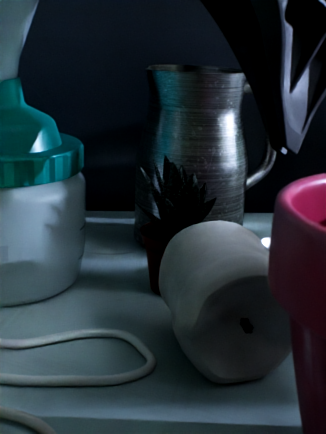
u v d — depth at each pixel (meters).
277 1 0.353
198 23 0.651
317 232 0.217
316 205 0.293
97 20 0.641
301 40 0.388
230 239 0.379
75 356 0.383
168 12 0.645
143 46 0.653
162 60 0.659
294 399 0.350
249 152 0.697
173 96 0.510
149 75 0.512
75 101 0.663
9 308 0.440
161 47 0.655
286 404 0.345
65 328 0.416
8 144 0.420
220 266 0.345
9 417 0.318
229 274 0.340
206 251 0.370
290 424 0.328
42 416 0.326
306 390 0.255
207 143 0.513
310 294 0.221
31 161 0.414
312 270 0.219
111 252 0.550
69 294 0.466
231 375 0.356
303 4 0.376
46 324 0.420
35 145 0.430
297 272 0.227
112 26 0.644
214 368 0.351
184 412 0.334
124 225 0.621
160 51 0.656
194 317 0.339
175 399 0.345
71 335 0.399
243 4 0.378
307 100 0.396
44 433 0.306
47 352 0.386
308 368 0.247
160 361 0.382
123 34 0.647
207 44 0.658
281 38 0.364
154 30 0.649
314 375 0.244
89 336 0.403
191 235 0.389
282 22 0.359
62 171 0.435
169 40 0.653
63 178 0.437
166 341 0.406
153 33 0.650
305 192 0.282
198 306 0.339
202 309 0.339
